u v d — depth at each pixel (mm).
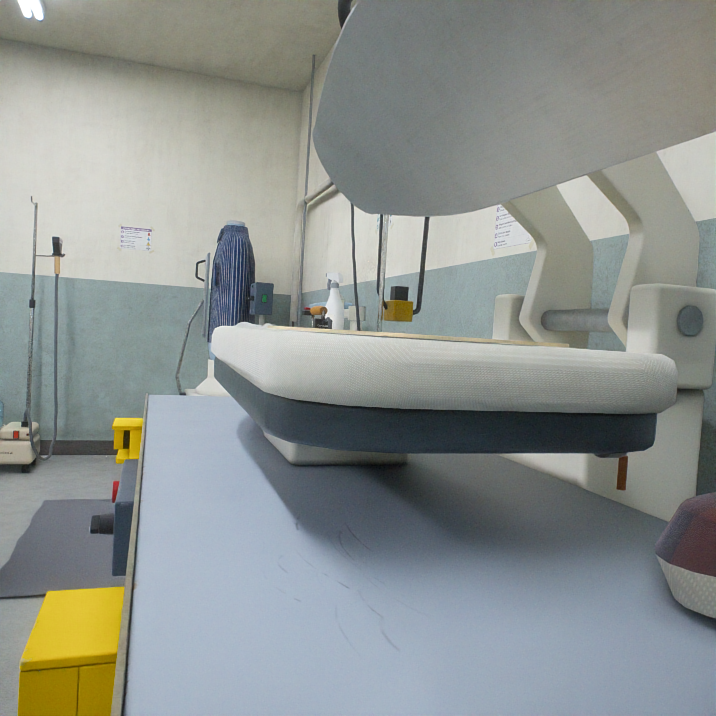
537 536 623
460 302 2105
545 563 548
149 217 4401
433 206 1204
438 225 2298
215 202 4532
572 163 821
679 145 1244
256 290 3578
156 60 4257
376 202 1405
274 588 460
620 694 348
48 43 4095
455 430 479
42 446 4277
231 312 3828
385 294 2794
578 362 493
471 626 419
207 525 594
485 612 442
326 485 775
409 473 872
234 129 4542
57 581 2262
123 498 807
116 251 4349
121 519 792
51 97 4169
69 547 2599
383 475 850
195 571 482
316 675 348
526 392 477
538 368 479
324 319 2090
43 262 4214
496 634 410
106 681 420
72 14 3679
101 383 4371
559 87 751
